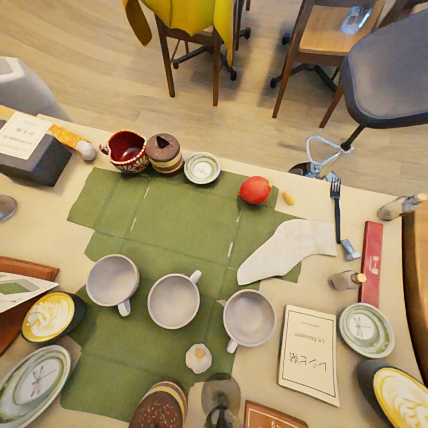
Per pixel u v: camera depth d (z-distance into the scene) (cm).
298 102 173.1
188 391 46.2
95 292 48.9
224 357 48.1
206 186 61.8
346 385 46.9
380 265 53.4
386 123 73.8
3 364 49.2
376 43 79.6
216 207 59.7
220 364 47.7
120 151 63.7
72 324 46.2
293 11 204.5
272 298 52.3
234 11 154.6
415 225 56.0
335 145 112.7
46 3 201.0
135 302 51.9
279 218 58.5
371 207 59.7
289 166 154.4
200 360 44.0
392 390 42.3
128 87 179.4
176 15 124.2
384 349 47.4
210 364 44.9
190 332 49.7
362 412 46.0
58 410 46.4
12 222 58.9
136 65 187.0
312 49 126.8
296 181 62.4
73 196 61.3
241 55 190.3
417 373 48.2
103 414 45.5
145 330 49.9
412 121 74.0
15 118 60.0
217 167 61.7
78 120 168.4
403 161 154.8
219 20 112.9
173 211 59.4
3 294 45.9
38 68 182.7
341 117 168.0
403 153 156.8
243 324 49.9
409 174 151.4
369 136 162.1
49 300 46.9
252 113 169.9
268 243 56.1
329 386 45.3
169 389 41.7
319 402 46.0
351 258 52.8
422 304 50.3
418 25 79.0
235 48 191.4
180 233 57.3
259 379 47.0
